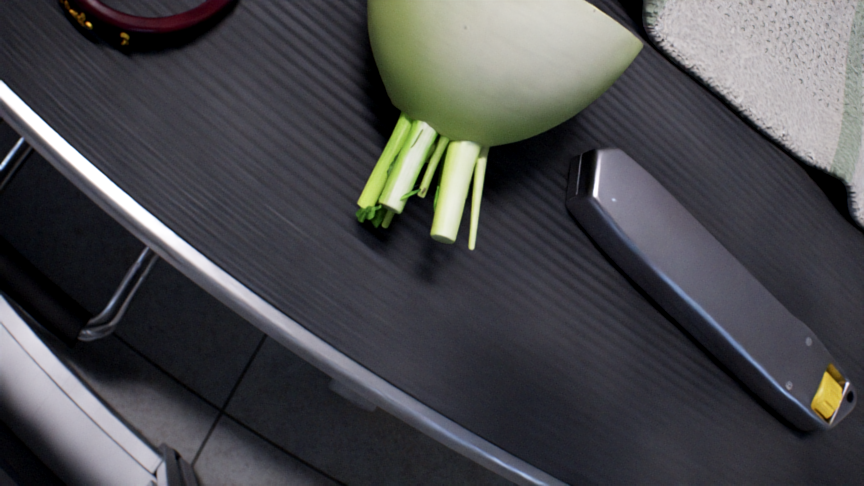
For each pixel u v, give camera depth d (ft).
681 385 0.873
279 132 0.687
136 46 0.621
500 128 0.656
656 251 0.822
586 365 0.810
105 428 1.701
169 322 2.279
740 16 1.065
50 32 0.571
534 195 0.826
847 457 1.009
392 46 0.624
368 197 0.663
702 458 0.864
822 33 1.176
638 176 0.833
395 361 0.696
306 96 0.710
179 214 0.615
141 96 0.616
